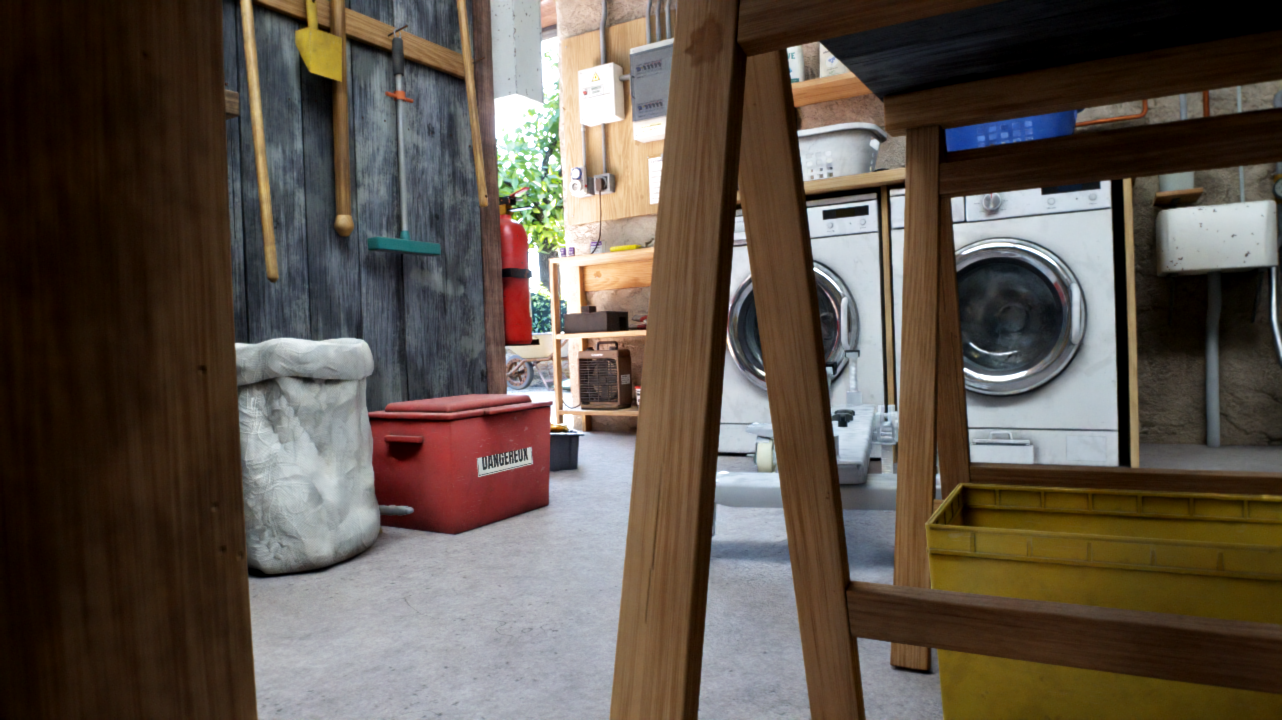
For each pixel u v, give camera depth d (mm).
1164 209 2637
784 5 482
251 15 1674
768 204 596
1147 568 621
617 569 1461
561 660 1045
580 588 1355
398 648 1107
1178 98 2602
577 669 1014
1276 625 527
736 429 2785
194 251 181
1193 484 1094
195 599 179
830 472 638
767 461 2295
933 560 704
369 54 2182
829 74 3024
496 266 2615
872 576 1353
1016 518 856
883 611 653
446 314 2419
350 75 2126
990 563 681
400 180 2196
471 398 1970
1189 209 2357
